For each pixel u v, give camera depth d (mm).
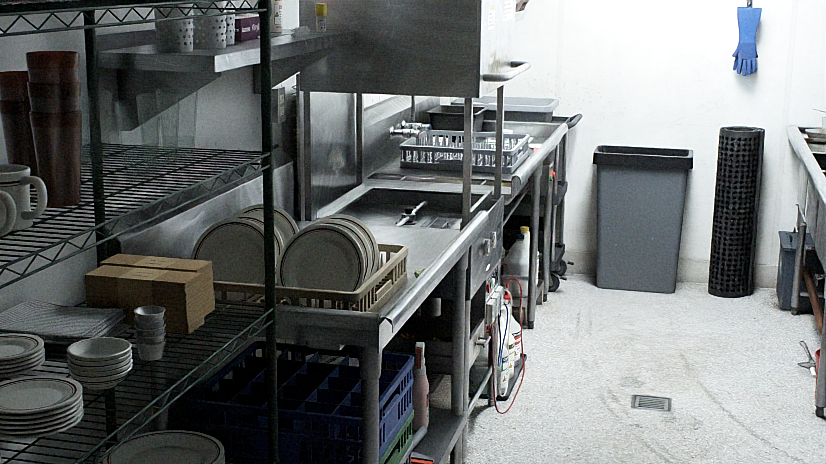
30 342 2184
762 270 6232
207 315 2705
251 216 2946
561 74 6279
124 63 2639
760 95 6044
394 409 3112
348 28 3701
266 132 2488
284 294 2729
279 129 3860
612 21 6149
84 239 2664
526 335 5415
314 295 2710
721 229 6006
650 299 6023
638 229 6075
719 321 5662
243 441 3072
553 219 6008
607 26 6161
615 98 6235
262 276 2852
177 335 3189
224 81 3388
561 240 6425
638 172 5996
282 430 2898
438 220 4285
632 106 6222
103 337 2141
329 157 4168
